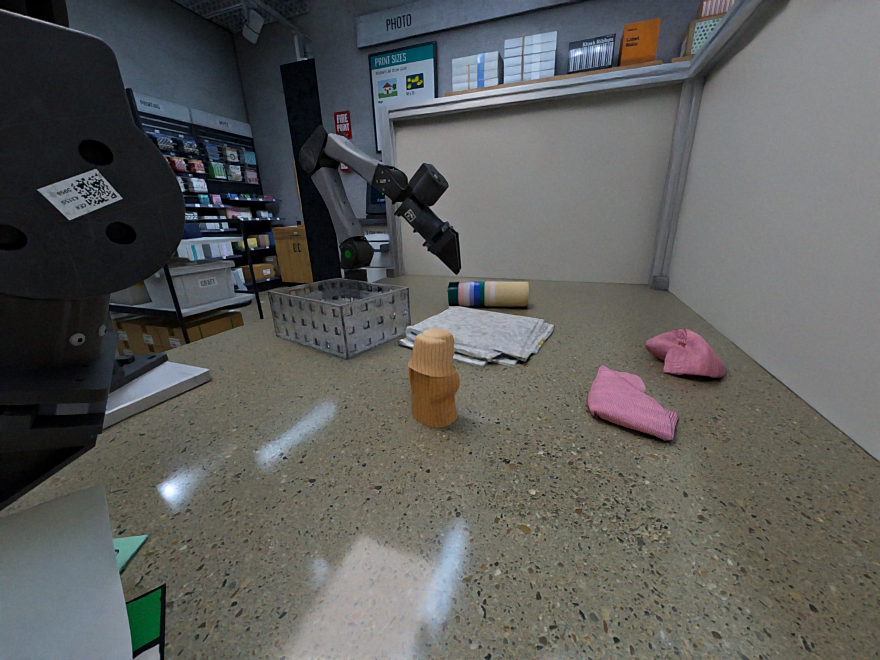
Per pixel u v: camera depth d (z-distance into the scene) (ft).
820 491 0.900
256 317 11.743
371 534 0.805
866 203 1.126
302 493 0.931
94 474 1.019
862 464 0.991
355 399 1.409
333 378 1.600
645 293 3.142
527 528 0.812
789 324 1.453
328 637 0.609
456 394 1.431
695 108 2.874
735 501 0.874
